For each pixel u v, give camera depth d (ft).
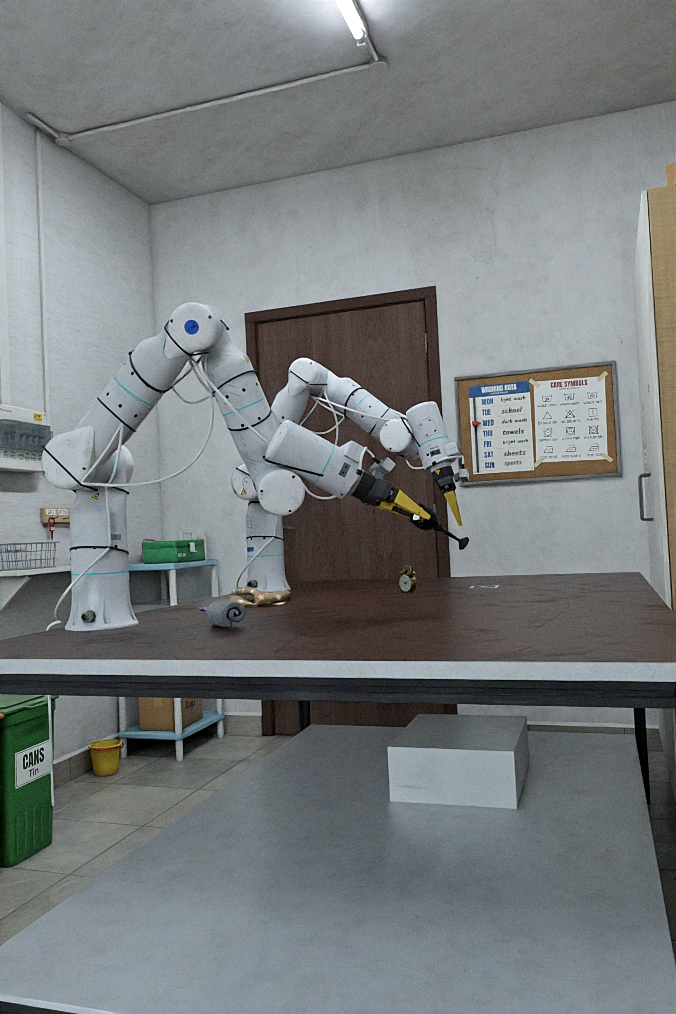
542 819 6.709
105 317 12.438
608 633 4.341
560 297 11.644
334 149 12.157
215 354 5.725
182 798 10.037
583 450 11.472
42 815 8.537
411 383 12.341
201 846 6.465
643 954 4.560
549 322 11.688
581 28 9.454
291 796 7.596
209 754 12.025
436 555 12.172
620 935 4.780
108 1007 4.283
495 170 11.975
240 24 9.089
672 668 3.391
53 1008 4.349
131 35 9.196
